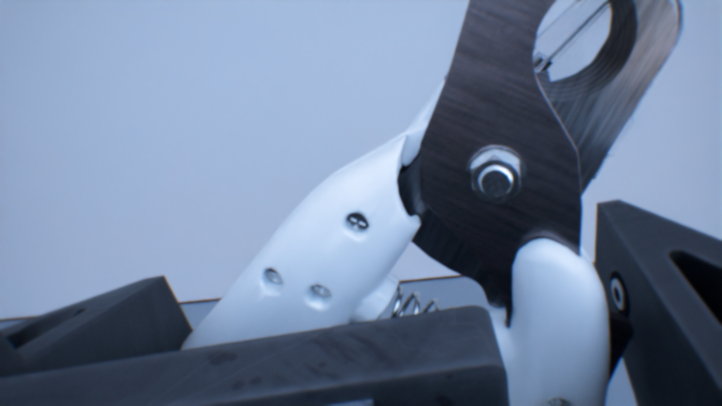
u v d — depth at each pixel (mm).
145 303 104
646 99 218
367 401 52
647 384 96
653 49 78
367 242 91
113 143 220
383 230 90
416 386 51
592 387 93
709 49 202
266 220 261
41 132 213
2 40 183
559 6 186
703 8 189
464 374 50
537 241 89
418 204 95
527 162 86
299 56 194
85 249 269
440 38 192
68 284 291
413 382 51
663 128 231
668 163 247
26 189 236
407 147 91
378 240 91
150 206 249
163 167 231
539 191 87
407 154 92
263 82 202
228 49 191
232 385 53
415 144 91
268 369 54
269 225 264
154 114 210
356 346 54
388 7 182
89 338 85
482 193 86
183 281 295
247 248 276
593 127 84
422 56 197
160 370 56
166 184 239
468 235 93
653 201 267
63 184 235
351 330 56
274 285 100
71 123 211
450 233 95
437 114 86
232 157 229
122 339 94
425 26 188
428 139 88
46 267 279
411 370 50
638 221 99
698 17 192
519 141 85
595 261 113
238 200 249
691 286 84
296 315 98
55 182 234
